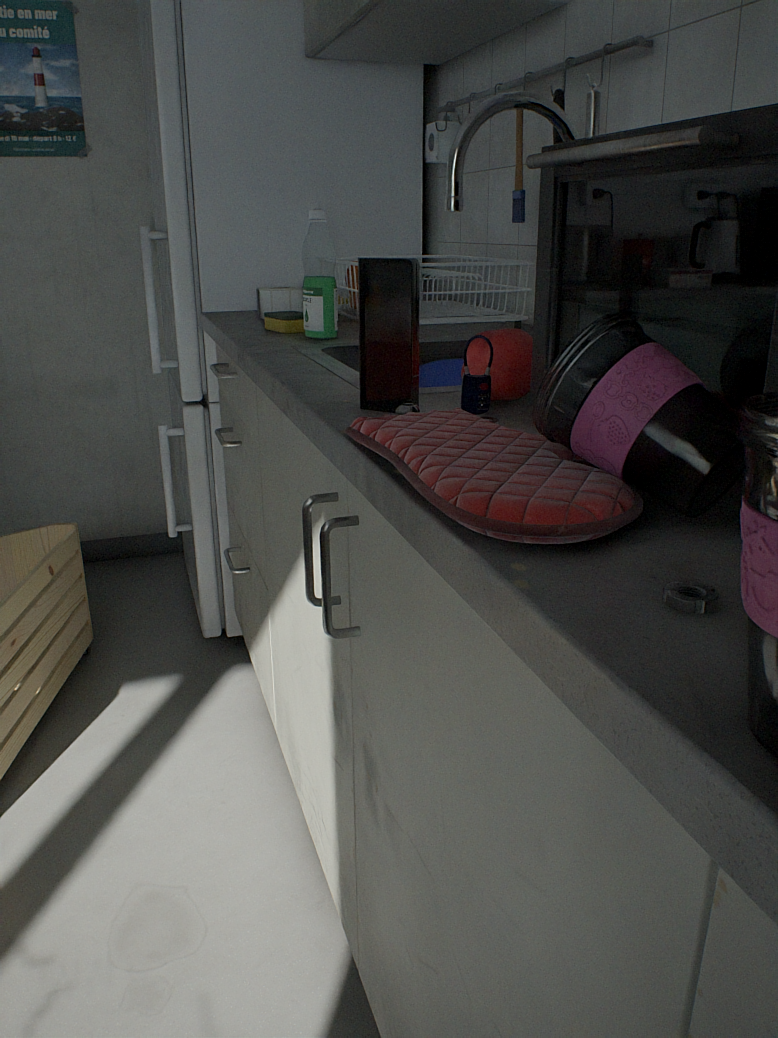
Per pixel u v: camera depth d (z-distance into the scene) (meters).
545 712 0.489
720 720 0.323
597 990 0.461
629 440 0.527
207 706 1.987
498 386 0.871
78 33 2.346
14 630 1.745
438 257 1.861
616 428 0.531
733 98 1.040
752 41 0.997
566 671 0.395
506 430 0.669
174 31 1.754
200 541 2.137
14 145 2.386
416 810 0.769
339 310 1.679
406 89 1.934
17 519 2.731
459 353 1.411
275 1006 1.209
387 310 0.829
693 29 1.093
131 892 1.423
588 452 0.558
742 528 0.293
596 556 0.486
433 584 0.656
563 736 0.470
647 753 0.336
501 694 0.549
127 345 2.663
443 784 0.685
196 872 1.469
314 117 1.894
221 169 1.870
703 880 0.357
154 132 1.995
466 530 0.529
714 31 1.056
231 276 1.951
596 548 0.498
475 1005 0.666
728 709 0.330
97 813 1.619
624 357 0.534
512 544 0.505
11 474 2.681
